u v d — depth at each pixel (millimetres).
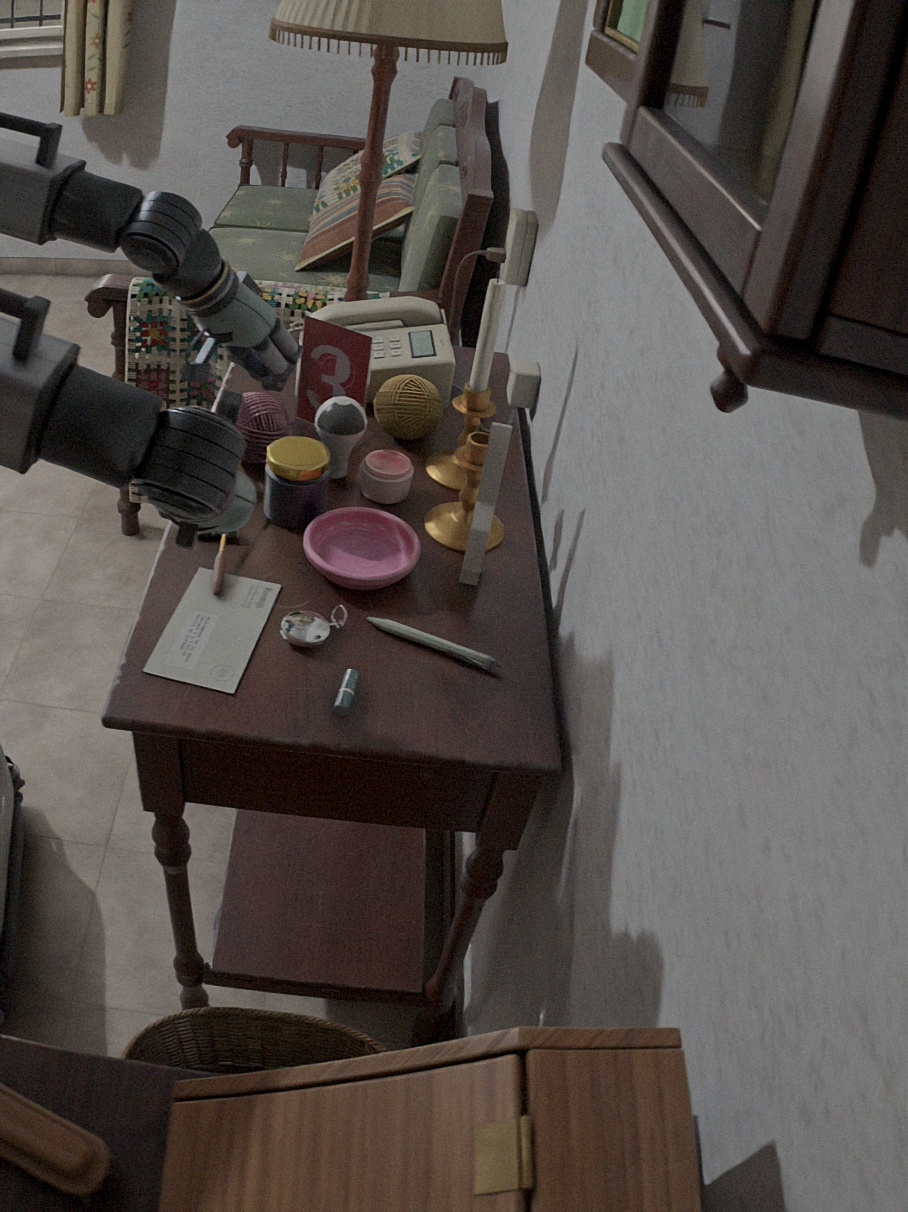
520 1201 316
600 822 756
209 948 1443
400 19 1120
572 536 979
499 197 1949
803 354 248
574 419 1021
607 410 878
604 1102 350
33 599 1985
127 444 575
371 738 848
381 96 1338
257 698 865
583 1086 355
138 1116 459
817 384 248
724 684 537
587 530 916
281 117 2947
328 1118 384
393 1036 1372
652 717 661
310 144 2910
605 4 854
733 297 274
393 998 1231
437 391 1201
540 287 1318
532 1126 340
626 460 798
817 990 370
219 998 1379
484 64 2737
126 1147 443
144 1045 1162
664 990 554
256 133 2875
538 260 1356
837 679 401
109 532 2189
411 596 1000
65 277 3304
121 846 1562
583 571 916
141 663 877
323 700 874
